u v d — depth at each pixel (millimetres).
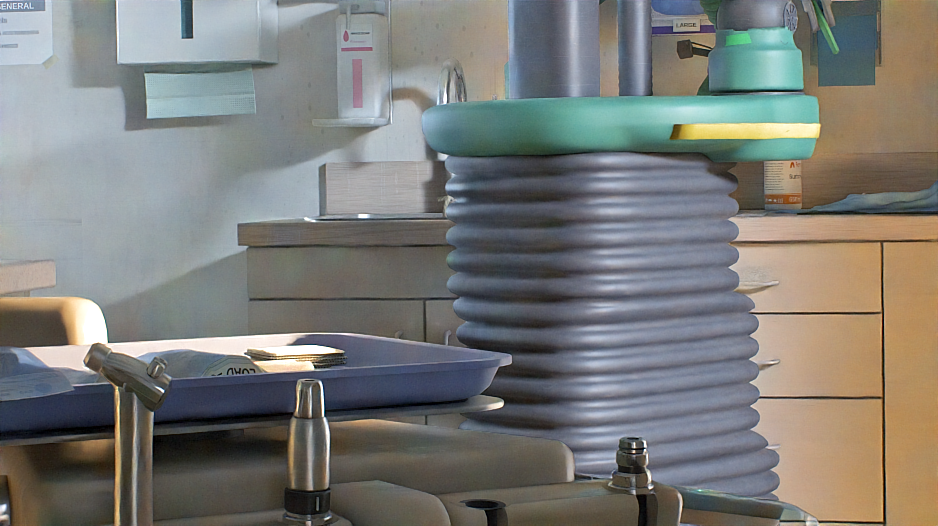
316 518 1075
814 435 3756
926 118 4225
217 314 4527
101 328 1438
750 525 1291
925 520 3725
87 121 4566
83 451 1206
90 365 1030
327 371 1180
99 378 1167
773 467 3466
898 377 3724
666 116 3090
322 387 1075
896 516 3734
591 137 3097
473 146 3206
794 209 4144
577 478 1246
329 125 4251
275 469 1132
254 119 4494
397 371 1198
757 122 3156
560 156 3139
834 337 3742
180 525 1064
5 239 4613
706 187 3249
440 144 3256
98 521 1084
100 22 4551
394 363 1358
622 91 3384
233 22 4364
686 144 3133
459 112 3214
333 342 1429
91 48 4557
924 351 3713
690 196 3243
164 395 1029
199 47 4380
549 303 3169
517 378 3207
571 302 3155
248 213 4505
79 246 4581
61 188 4584
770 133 3185
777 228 3726
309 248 3921
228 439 1248
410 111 4428
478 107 3192
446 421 3884
